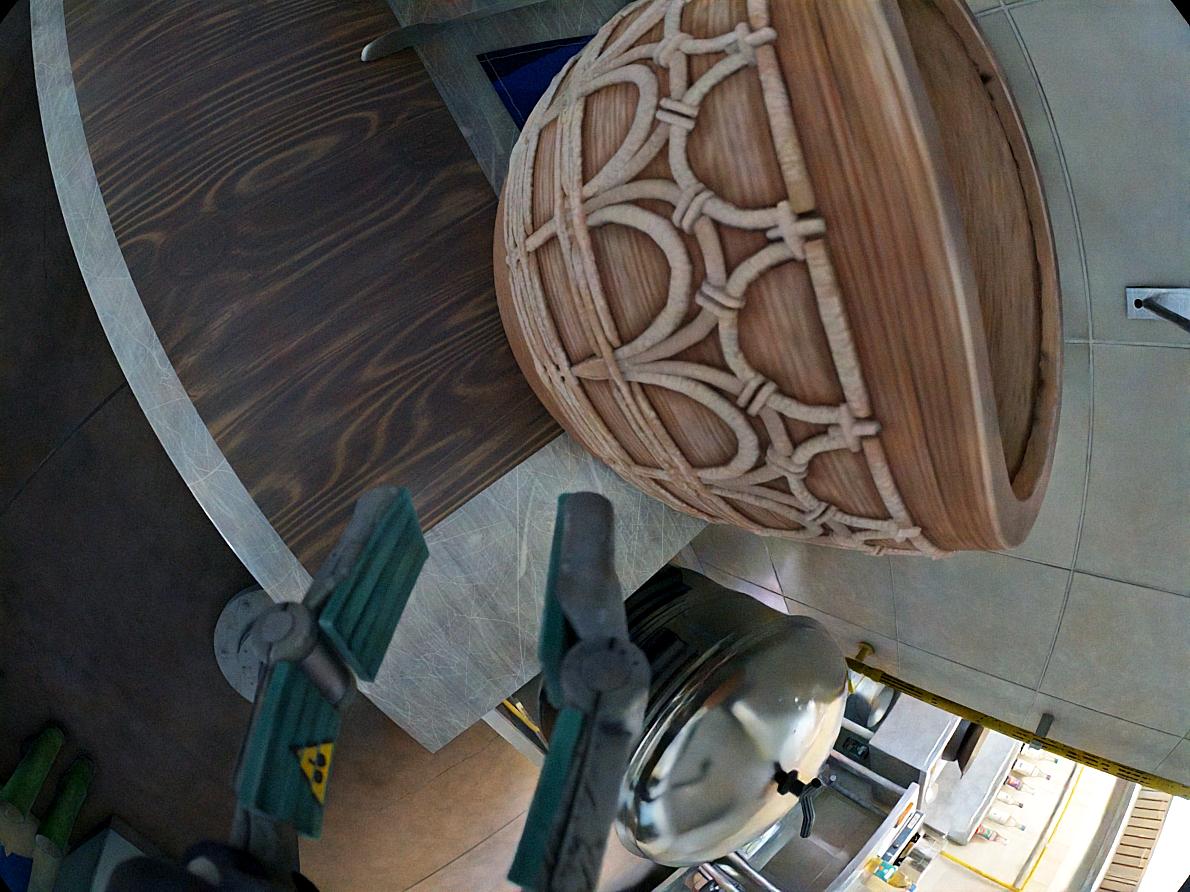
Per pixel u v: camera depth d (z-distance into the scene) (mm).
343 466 283
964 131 209
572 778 58
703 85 101
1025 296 225
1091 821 943
